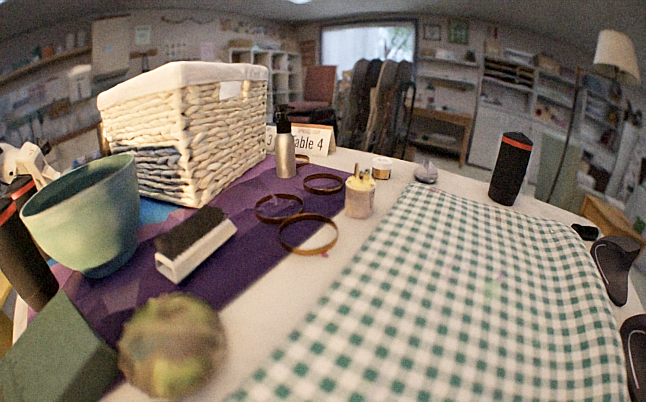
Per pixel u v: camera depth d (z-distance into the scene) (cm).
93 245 13.1
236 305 16.4
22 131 76.6
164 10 170.9
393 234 23.3
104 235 14.1
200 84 24.3
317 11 282.2
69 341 6.5
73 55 101.4
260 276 19.4
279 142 36.0
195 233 19.1
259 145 44.7
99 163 20.3
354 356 11.7
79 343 6.9
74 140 116.9
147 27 165.7
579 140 150.4
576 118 151.1
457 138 302.5
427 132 329.0
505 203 30.4
